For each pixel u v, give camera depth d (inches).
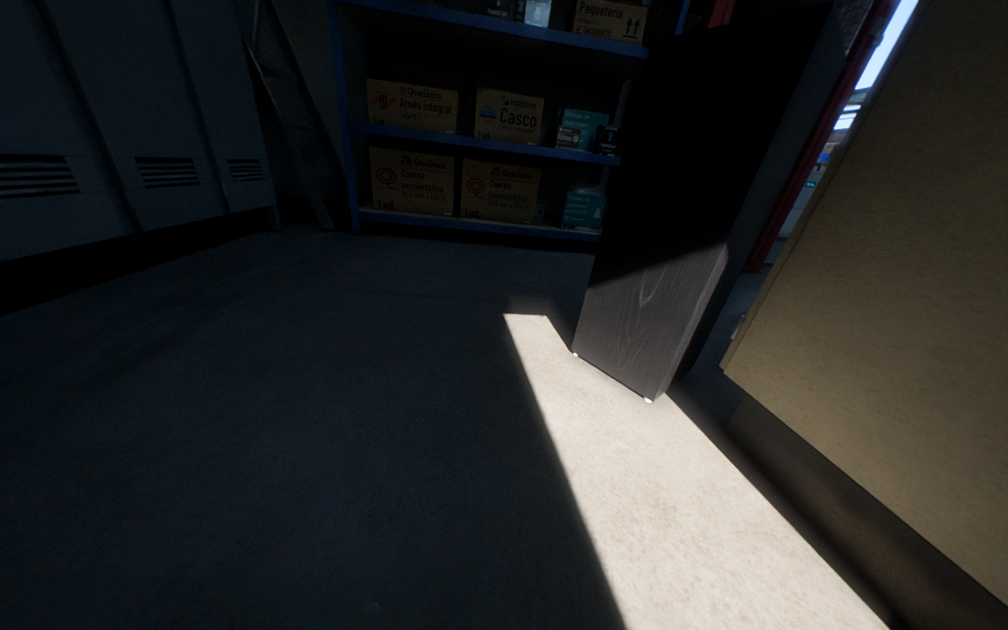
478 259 50.84
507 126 53.53
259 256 40.39
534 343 28.01
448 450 16.60
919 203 12.02
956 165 11.16
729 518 14.91
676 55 16.54
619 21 48.01
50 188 22.64
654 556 13.00
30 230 21.72
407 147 67.64
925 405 11.58
